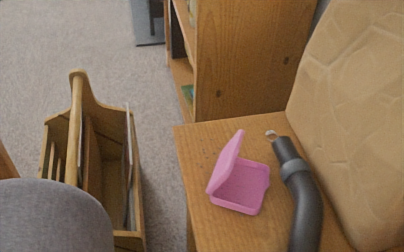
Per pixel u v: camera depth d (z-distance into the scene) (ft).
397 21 1.394
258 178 1.818
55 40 5.832
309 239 1.475
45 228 1.526
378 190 1.343
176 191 4.007
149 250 3.558
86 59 5.523
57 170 3.768
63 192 1.691
